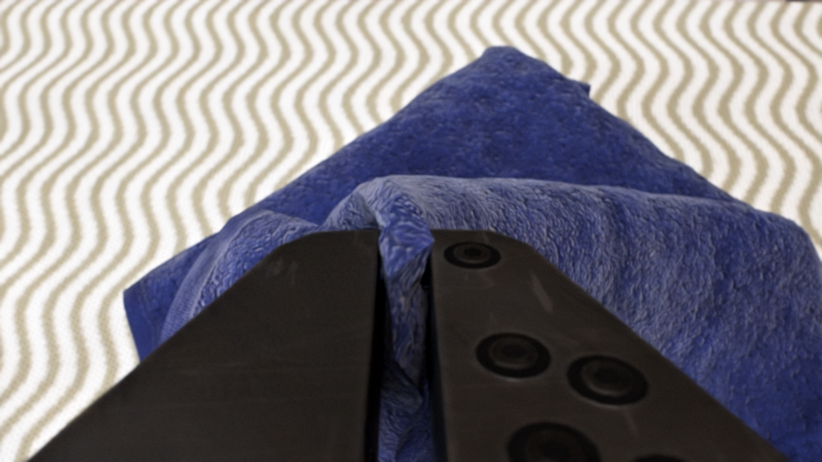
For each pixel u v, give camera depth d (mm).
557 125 226
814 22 277
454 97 232
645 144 226
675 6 285
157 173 247
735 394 175
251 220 134
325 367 67
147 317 202
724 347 173
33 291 222
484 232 98
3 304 220
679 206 164
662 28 278
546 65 238
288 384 65
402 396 99
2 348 211
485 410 62
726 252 167
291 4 295
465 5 290
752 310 173
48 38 289
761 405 176
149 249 229
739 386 175
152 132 258
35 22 296
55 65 280
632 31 278
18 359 209
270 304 79
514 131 226
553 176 220
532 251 93
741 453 57
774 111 252
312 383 65
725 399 174
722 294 169
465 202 115
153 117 262
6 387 204
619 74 265
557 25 281
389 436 106
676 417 61
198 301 130
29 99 270
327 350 70
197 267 134
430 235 92
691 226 162
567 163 221
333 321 75
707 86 260
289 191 220
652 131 249
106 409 62
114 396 63
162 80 273
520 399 63
